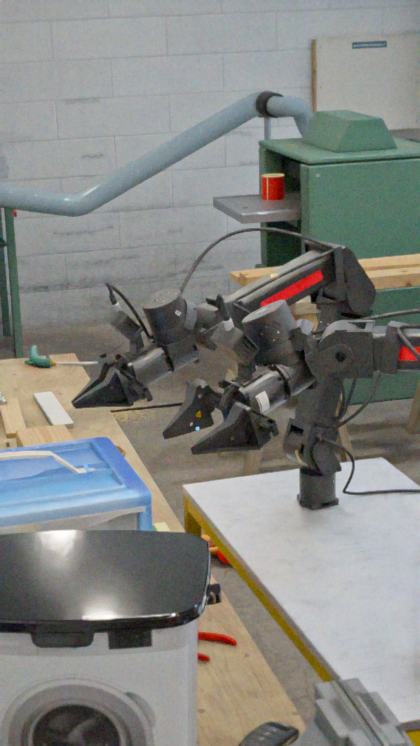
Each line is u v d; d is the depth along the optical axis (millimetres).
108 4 6926
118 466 1844
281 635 3813
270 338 1688
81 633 1321
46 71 6938
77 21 6910
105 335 7095
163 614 1326
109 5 6929
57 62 6940
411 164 5589
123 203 7225
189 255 7395
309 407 2201
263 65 7214
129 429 5601
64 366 3253
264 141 6078
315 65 7234
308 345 1691
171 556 1459
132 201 7234
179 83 7127
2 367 3261
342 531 2149
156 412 5809
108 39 6973
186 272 7416
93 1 6903
